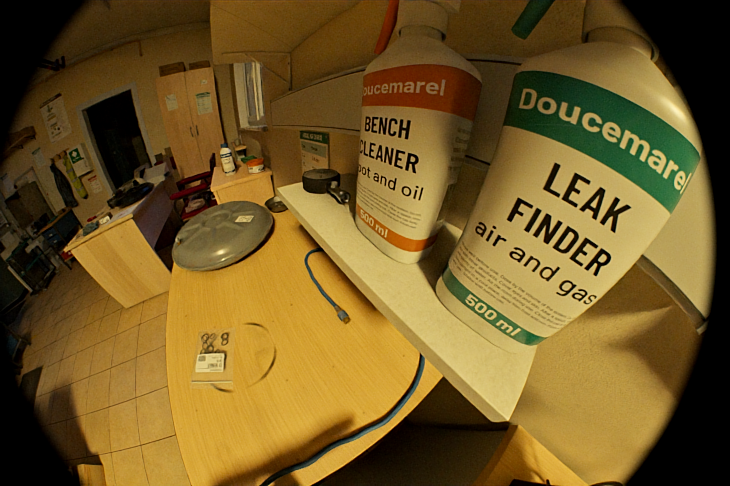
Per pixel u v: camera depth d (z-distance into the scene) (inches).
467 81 2.38
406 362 10.42
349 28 6.96
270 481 4.04
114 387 15.39
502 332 3.15
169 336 9.55
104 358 18.83
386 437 22.33
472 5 2.54
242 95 59.11
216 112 68.23
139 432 11.57
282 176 29.81
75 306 23.60
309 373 9.67
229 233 15.48
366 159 5.18
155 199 47.93
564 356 4.19
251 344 10.68
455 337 3.78
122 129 79.17
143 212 38.39
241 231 15.93
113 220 23.37
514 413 6.63
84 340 18.26
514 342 2.99
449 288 4.17
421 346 3.91
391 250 5.72
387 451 16.48
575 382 3.52
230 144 94.38
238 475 4.10
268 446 5.85
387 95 3.50
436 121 3.02
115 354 21.44
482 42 3.31
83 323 21.59
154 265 35.97
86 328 21.20
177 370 7.84
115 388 15.38
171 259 53.36
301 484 4.43
